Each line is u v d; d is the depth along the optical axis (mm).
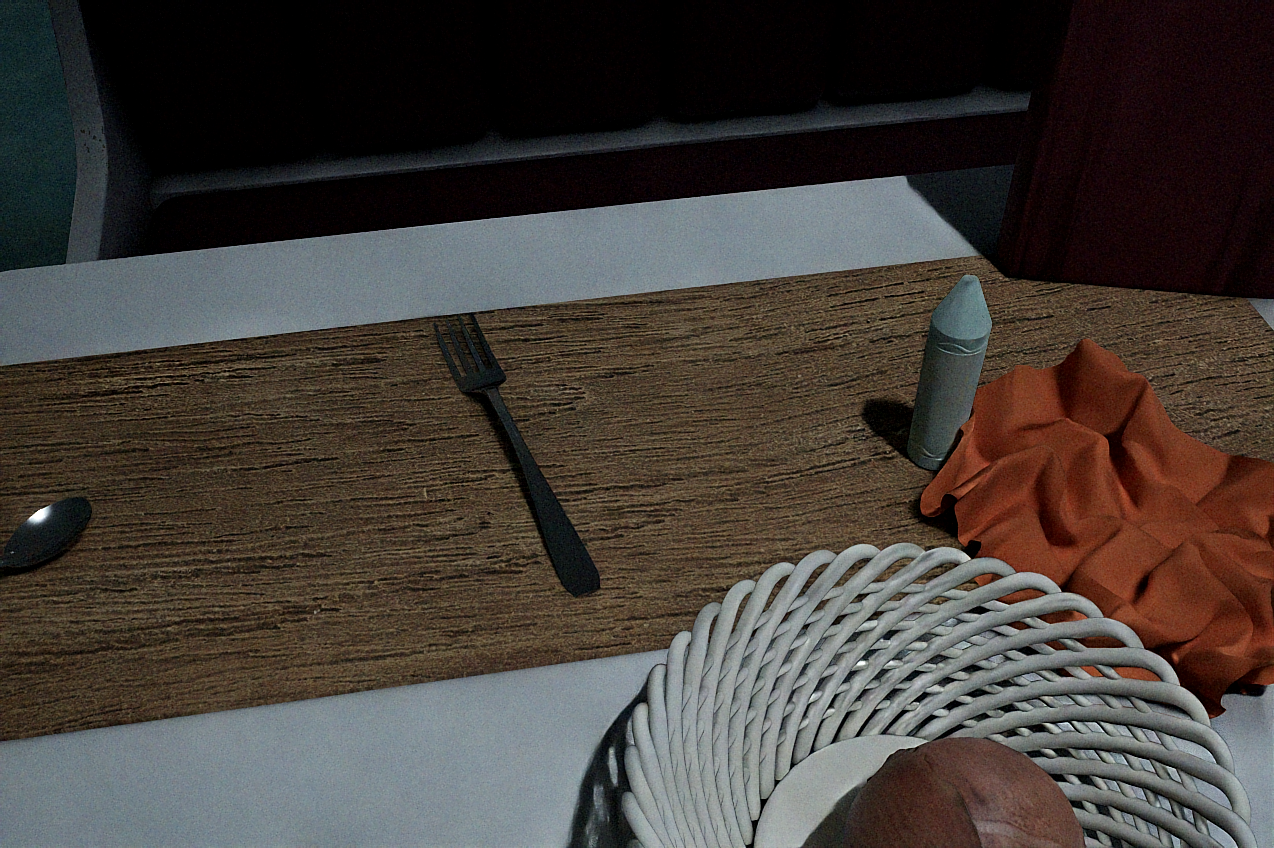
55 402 612
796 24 1260
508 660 492
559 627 504
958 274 673
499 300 668
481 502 556
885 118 1363
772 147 1301
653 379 614
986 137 1307
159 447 586
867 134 1316
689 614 507
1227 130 587
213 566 531
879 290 664
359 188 1260
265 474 572
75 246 1106
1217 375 608
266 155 1291
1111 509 533
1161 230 631
